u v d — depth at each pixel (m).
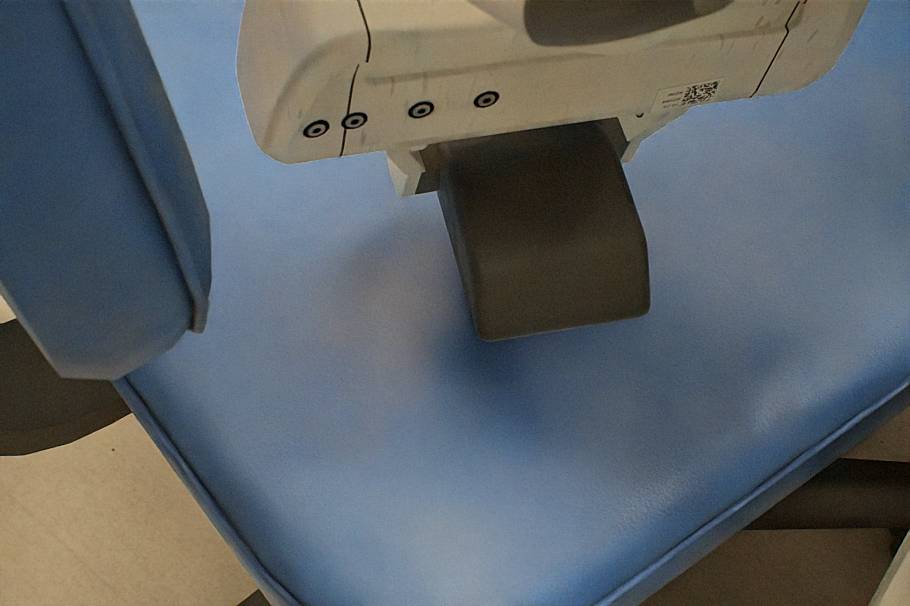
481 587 0.491
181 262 0.283
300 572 0.502
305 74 0.407
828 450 0.549
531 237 0.470
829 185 0.585
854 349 0.544
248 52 0.441
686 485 0.515
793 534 1.058
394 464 0.515
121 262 0.271
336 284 0.558
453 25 0.403
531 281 0.468
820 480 0.969
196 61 0.624
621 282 0.473
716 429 0.525
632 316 0.479
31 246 0.257
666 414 0.528
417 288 0.555
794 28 0.472
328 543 0.501
